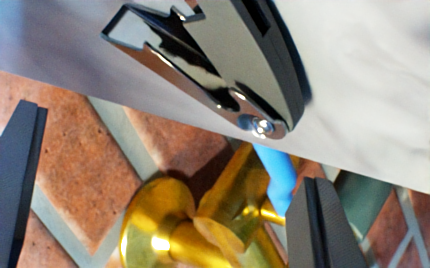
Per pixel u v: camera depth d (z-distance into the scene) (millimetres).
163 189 576
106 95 318
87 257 552
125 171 559
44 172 509
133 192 569
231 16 221
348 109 246
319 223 172
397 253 883
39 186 510
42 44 314
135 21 260
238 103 257
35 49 320
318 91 247
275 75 232
